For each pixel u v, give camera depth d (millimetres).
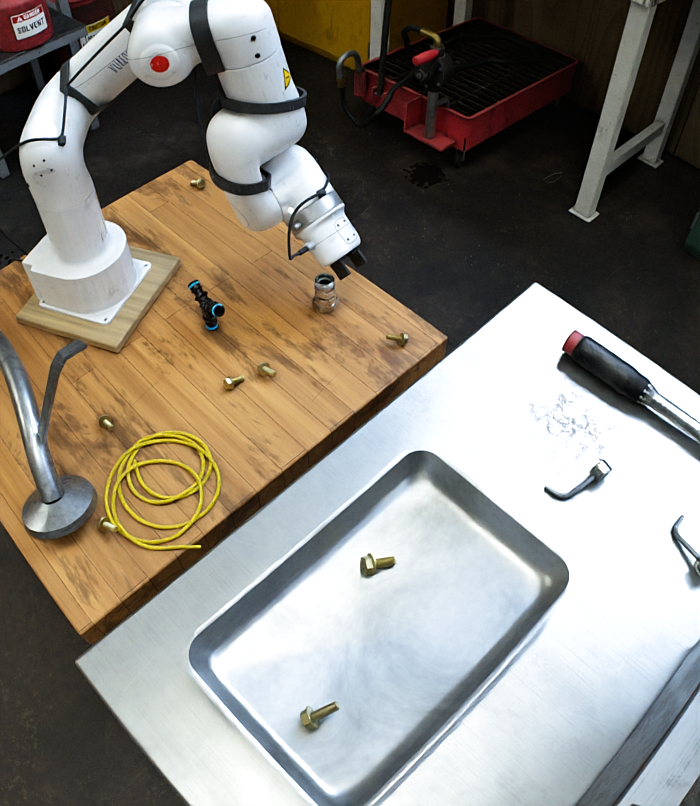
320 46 2595
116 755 1160
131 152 2252
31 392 767
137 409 863
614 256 1944
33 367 903
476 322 1782
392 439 625
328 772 448
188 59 678
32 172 755
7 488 793
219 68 692
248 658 496
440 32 2352
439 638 506
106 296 920
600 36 2181
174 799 1117
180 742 469
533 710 483
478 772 457
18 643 1278
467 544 551
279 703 477
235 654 498
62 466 812
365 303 969
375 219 2021
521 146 2269
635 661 503
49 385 691
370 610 519
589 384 662
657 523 573
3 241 1992
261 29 665
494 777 455
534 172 2179
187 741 469
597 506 584
